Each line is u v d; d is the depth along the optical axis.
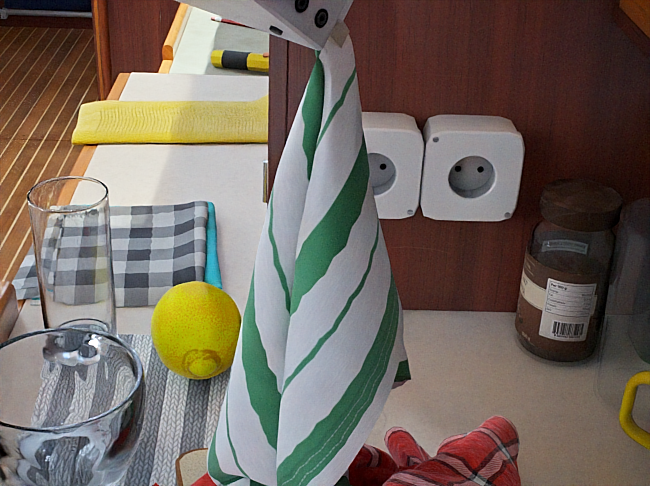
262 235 0.566
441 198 0.837
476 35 0.813
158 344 0.804
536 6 0.802
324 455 0.569
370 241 0.551
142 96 1.405
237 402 0.603
